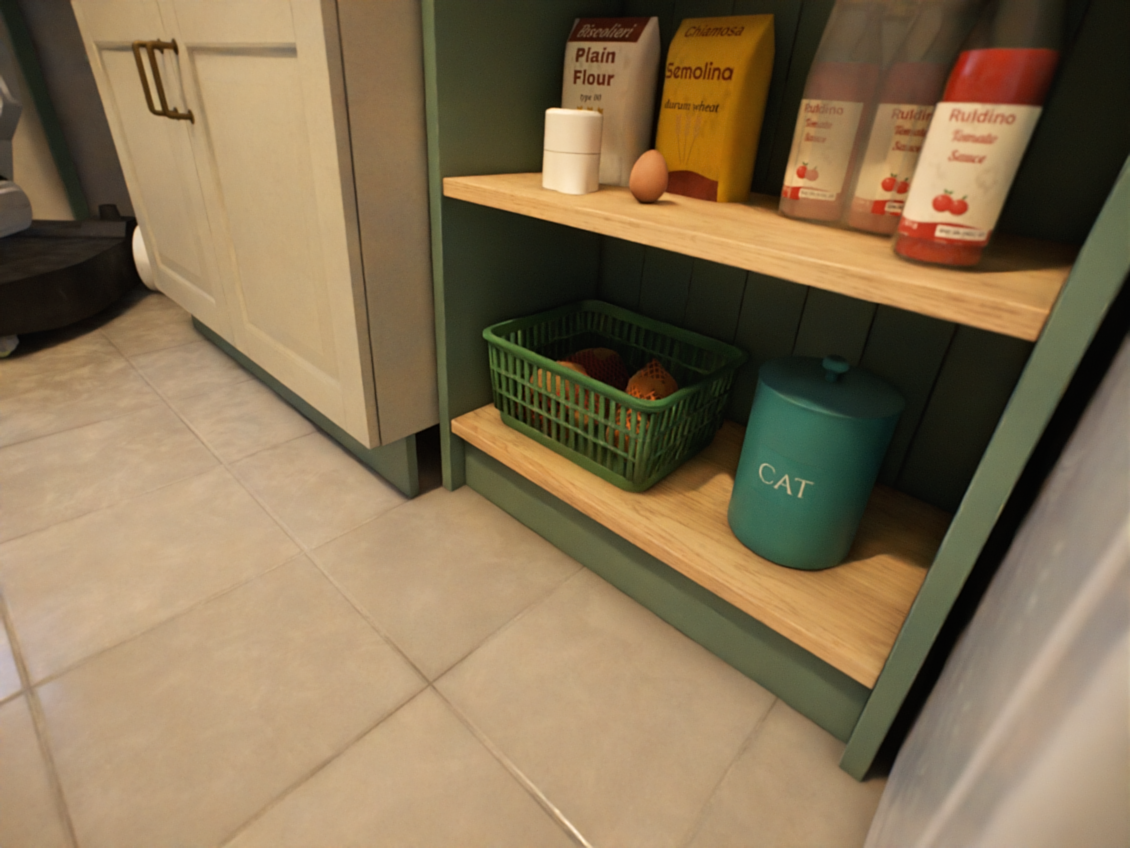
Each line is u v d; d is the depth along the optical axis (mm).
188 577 765
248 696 623
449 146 734
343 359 816
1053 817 164
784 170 784
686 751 601
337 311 783
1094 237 344
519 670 675
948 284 418
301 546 831
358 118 665
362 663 669
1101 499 231
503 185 714
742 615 660
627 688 663
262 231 876
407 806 538
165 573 769
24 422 1068
